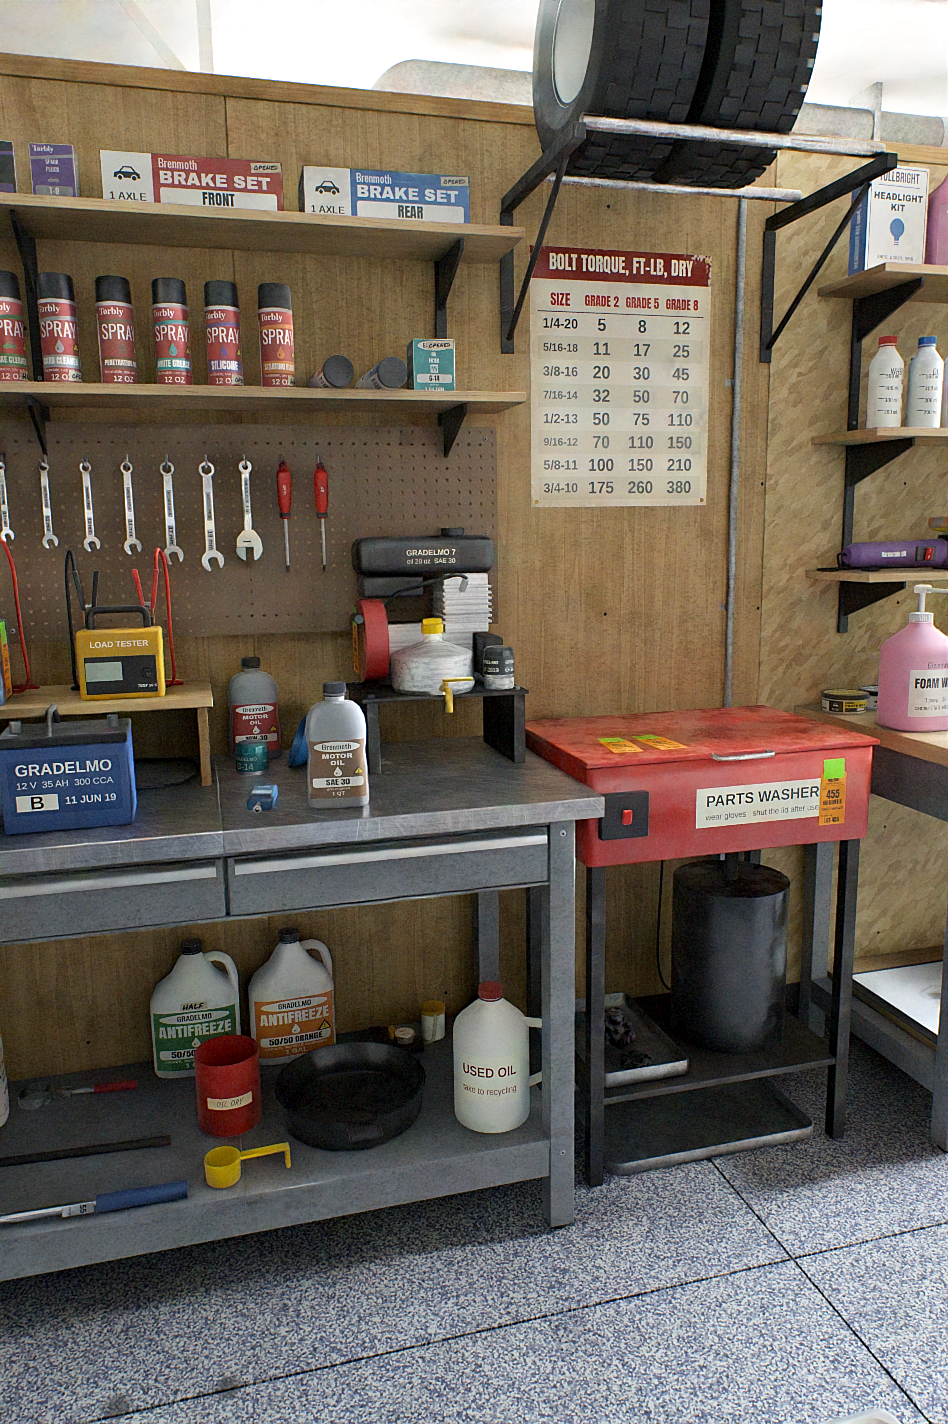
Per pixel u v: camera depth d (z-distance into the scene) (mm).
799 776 2043
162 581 2101
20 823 1610
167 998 2124
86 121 1925
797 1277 1832
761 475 2431
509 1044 1917
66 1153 1882
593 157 1890
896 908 2756
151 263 1996
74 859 1560
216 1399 1592
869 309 2372
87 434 1989
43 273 1810
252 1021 2193
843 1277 1831
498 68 3262
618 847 1958
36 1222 1712
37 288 1825
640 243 2256
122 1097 2091
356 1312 1766
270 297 1914
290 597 2148
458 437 2188
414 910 2376
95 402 1920
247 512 2051
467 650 2042
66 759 1613
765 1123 2302
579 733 2180
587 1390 1599
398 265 2124
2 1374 1646
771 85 1809
